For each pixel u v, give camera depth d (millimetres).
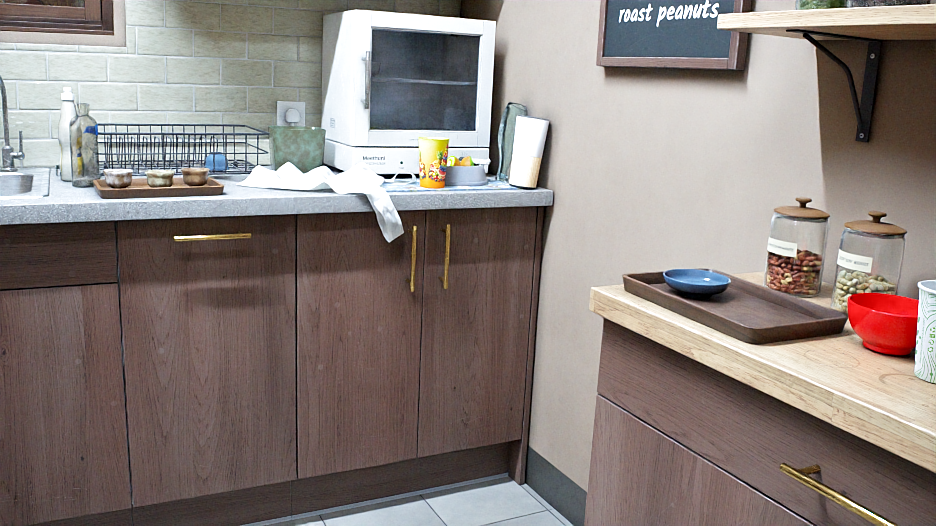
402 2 2496
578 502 2164
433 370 2172
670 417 1180
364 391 2091
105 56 2149
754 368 989
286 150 2228
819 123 1405
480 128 2340
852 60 1336
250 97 2351
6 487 1734
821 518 944
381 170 2229
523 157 2146
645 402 1230
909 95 1248
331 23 2286
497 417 2304
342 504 2210
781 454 995
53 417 1750
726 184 1616
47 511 1787
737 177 1588
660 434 1203
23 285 1664
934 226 1225
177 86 2252
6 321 1664
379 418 2129
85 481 1812
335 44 2264
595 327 2049
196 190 1791
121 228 1730
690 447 1145
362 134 2181
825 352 1017
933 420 812
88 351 1754
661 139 1782
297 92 2412
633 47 1810
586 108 2026
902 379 930
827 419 895
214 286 1852
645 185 1841
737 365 1014
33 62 2072
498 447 2412
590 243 2047
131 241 1746
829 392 890
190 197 1777
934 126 1214
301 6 2358
